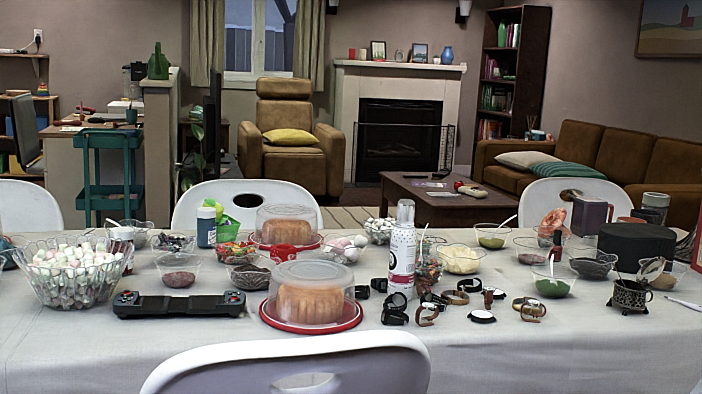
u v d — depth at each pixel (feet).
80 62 19.916
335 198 18.503
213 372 2.906
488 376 4.027
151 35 20.239
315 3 20.821
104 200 11.009
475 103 23.348
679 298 4.806
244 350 2.876
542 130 20.273
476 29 22.757
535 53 19.877
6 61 19.421
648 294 4.858
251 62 21.599
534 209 7.680
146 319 3.935
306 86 19.907
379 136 21.484
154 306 3.951
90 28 19.779
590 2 17.855
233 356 2.852
